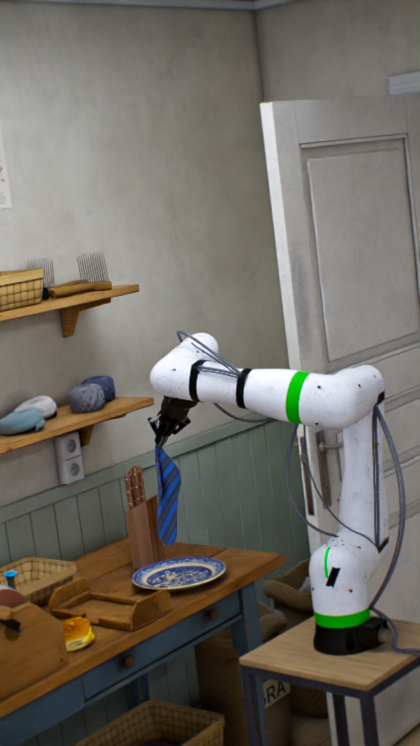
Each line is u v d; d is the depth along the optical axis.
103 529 3.854
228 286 4.325
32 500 3.610
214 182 4.265
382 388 3.096
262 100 4.475
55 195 3.691
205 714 3.632
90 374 3.805
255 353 4.444
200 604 3.249
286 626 4.229
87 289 3.531
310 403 2.925
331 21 4.255
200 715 3.645
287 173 3.505
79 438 3.754
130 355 3.942
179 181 4.124
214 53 4.264
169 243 4.086
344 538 3.062
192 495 4.177
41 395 3.649
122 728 3.665
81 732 3.777
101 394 3.563
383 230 3.909
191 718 3.668
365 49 4.196
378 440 3.112
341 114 3.717
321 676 2.897
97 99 3.827
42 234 3.651
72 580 3.413
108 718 3.868
